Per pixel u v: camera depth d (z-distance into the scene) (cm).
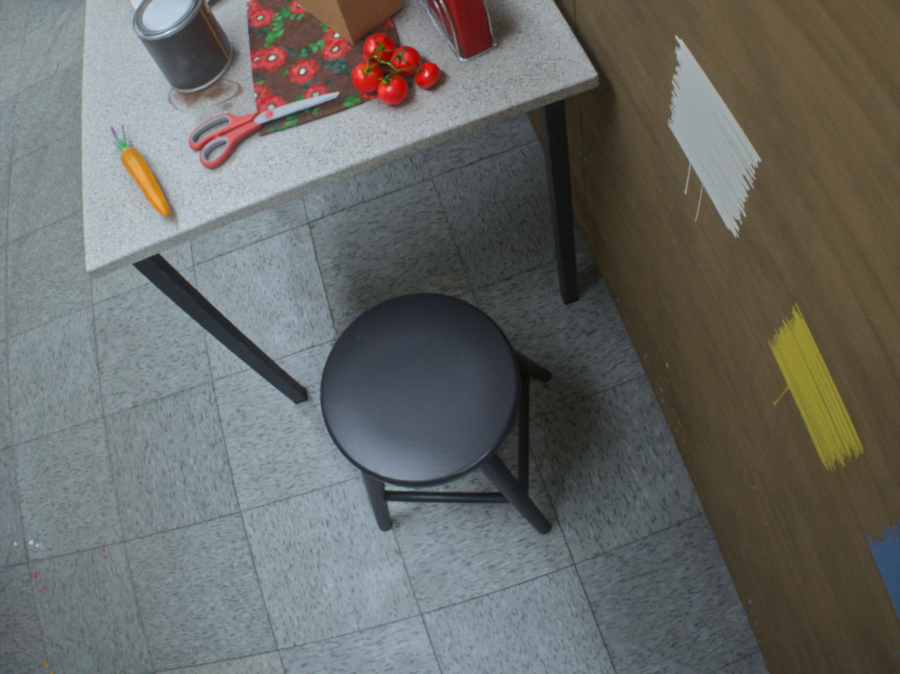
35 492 151.2
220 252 176.5
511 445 145.7
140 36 91.8
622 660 121.8
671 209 92.1
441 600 132.1
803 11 45.3
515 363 107.3
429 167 179.9
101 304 174.1
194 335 166.6
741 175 66.3
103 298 174.8
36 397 163.6
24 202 194.8
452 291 163.6
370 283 167.2
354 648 128.9
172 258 177.6
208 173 94.2
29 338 172.2
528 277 162.9
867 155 43.9
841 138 46.5
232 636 131.8
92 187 96.3
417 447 103.1
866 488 57.7
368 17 99.3
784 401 73.3
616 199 119.9
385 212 175.5
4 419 161.6
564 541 134.9
